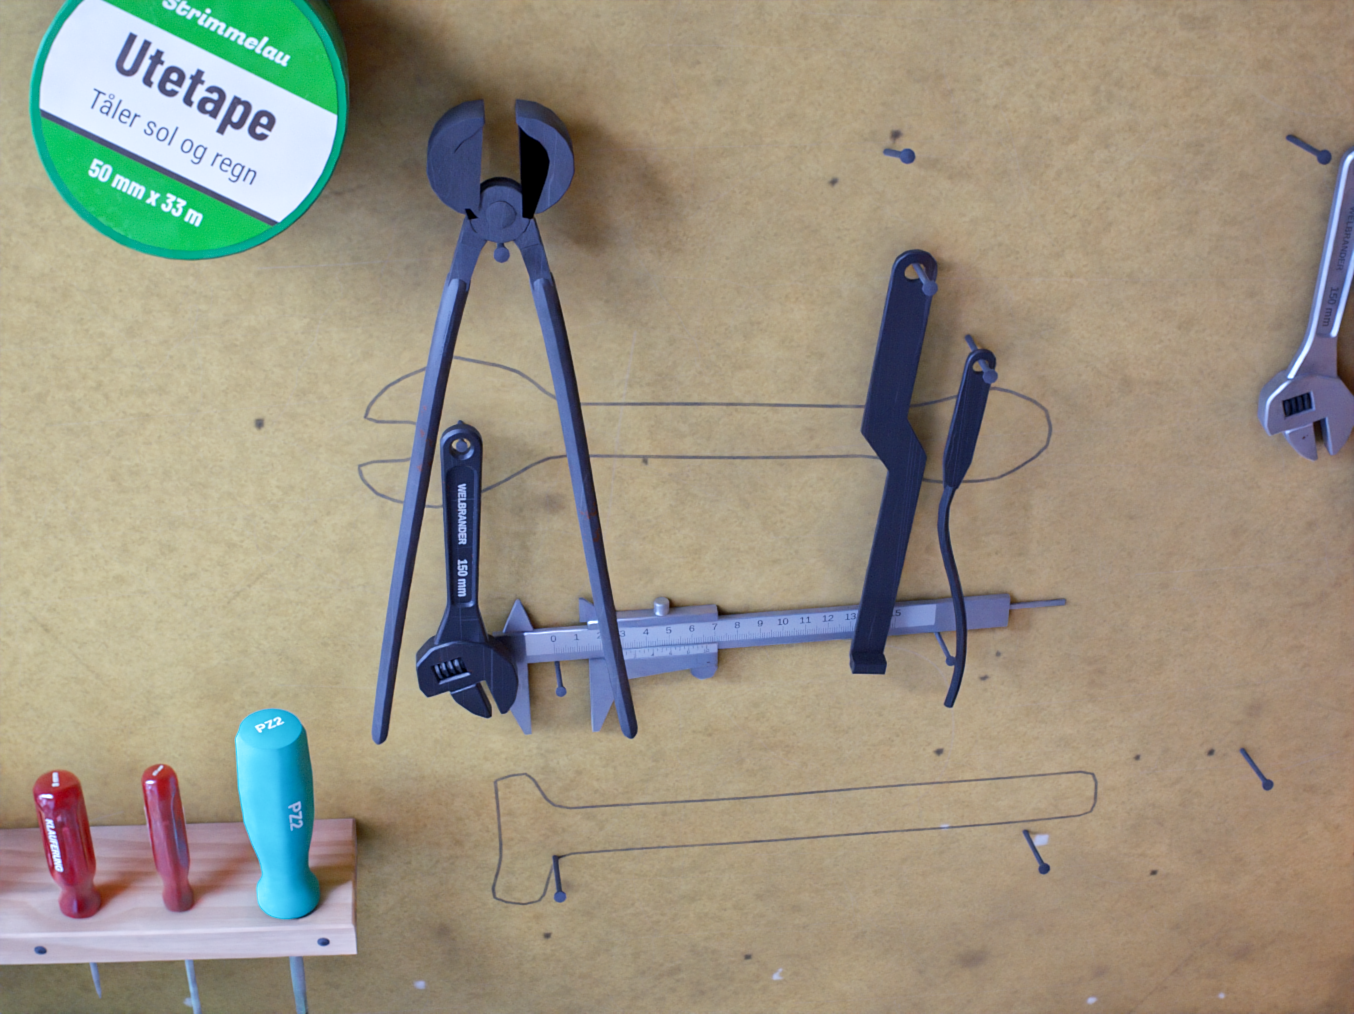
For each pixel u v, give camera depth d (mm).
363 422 802
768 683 904
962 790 957
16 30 690
